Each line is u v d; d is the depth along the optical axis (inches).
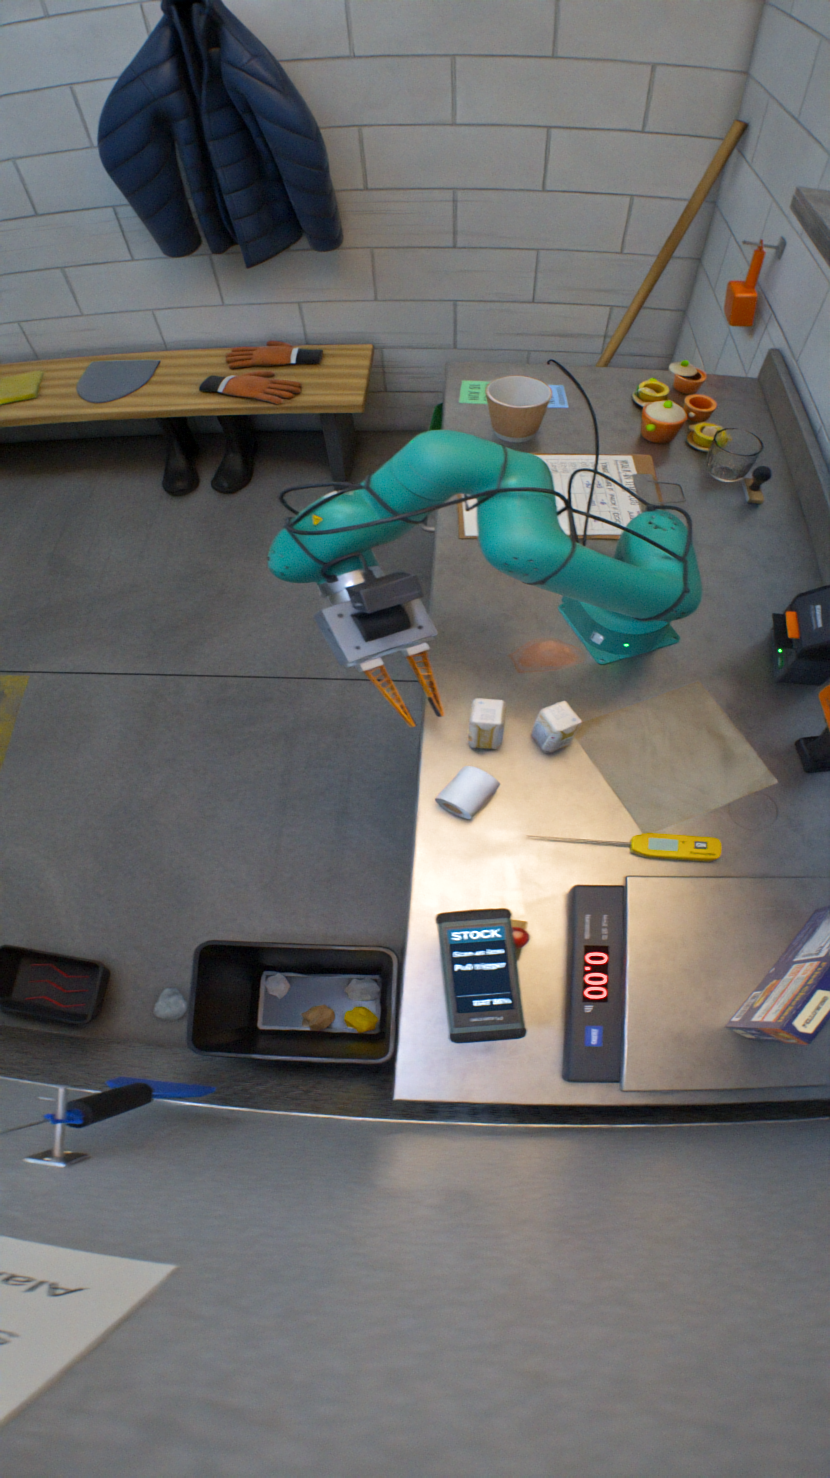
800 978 29.75
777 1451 5.92
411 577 35.55
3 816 79.62
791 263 49.56
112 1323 9.55
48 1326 9.04
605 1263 14.06
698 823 40.69
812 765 40.88
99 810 79.56
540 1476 5.83
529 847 40.57
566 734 39.95
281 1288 12.14
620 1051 33.78
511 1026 31.36
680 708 43.78
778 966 33.51
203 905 74.61
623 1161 25.55
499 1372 8.80
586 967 35.71
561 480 51.76
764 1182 21.07
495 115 57.09
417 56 51.38
